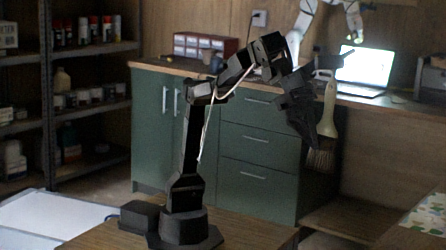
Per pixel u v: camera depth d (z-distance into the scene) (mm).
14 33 3810
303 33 3643
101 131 5159
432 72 3152
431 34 3531
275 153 3568
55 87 4448
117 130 5124
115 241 1620
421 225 1702
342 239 3781
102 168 4796
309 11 3536
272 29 4106
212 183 3879
